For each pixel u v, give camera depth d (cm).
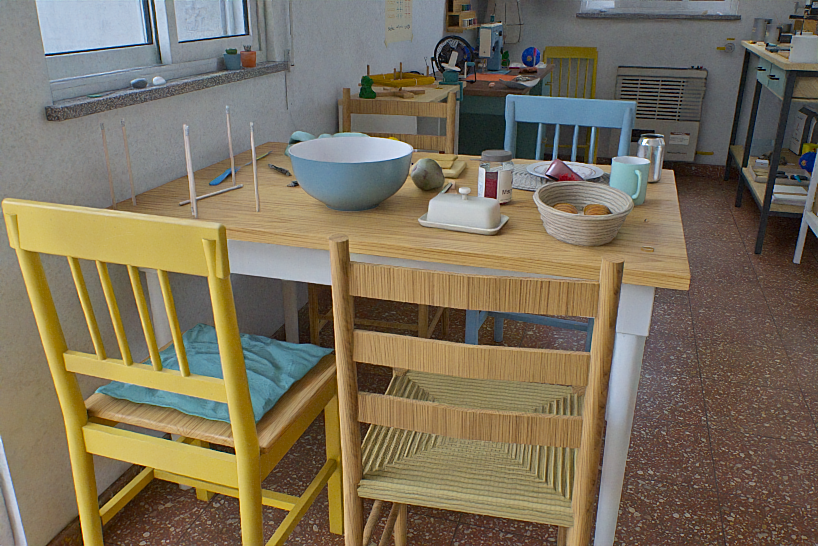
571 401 139.9
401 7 339.5
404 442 126.8
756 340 264.6
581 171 183.2
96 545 142.2
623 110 220.9
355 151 168.6
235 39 209.8
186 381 119.6
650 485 186.9
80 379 157.7
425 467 120.4
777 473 191.9
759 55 383.8
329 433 159.1
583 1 480.2
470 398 140.6
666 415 217.6
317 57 256.4
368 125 274.9
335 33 269.3
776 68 344.7
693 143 472.8
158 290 162.7
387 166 146.7
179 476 155.6
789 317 283.4
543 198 148.3
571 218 131.3
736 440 205.8
